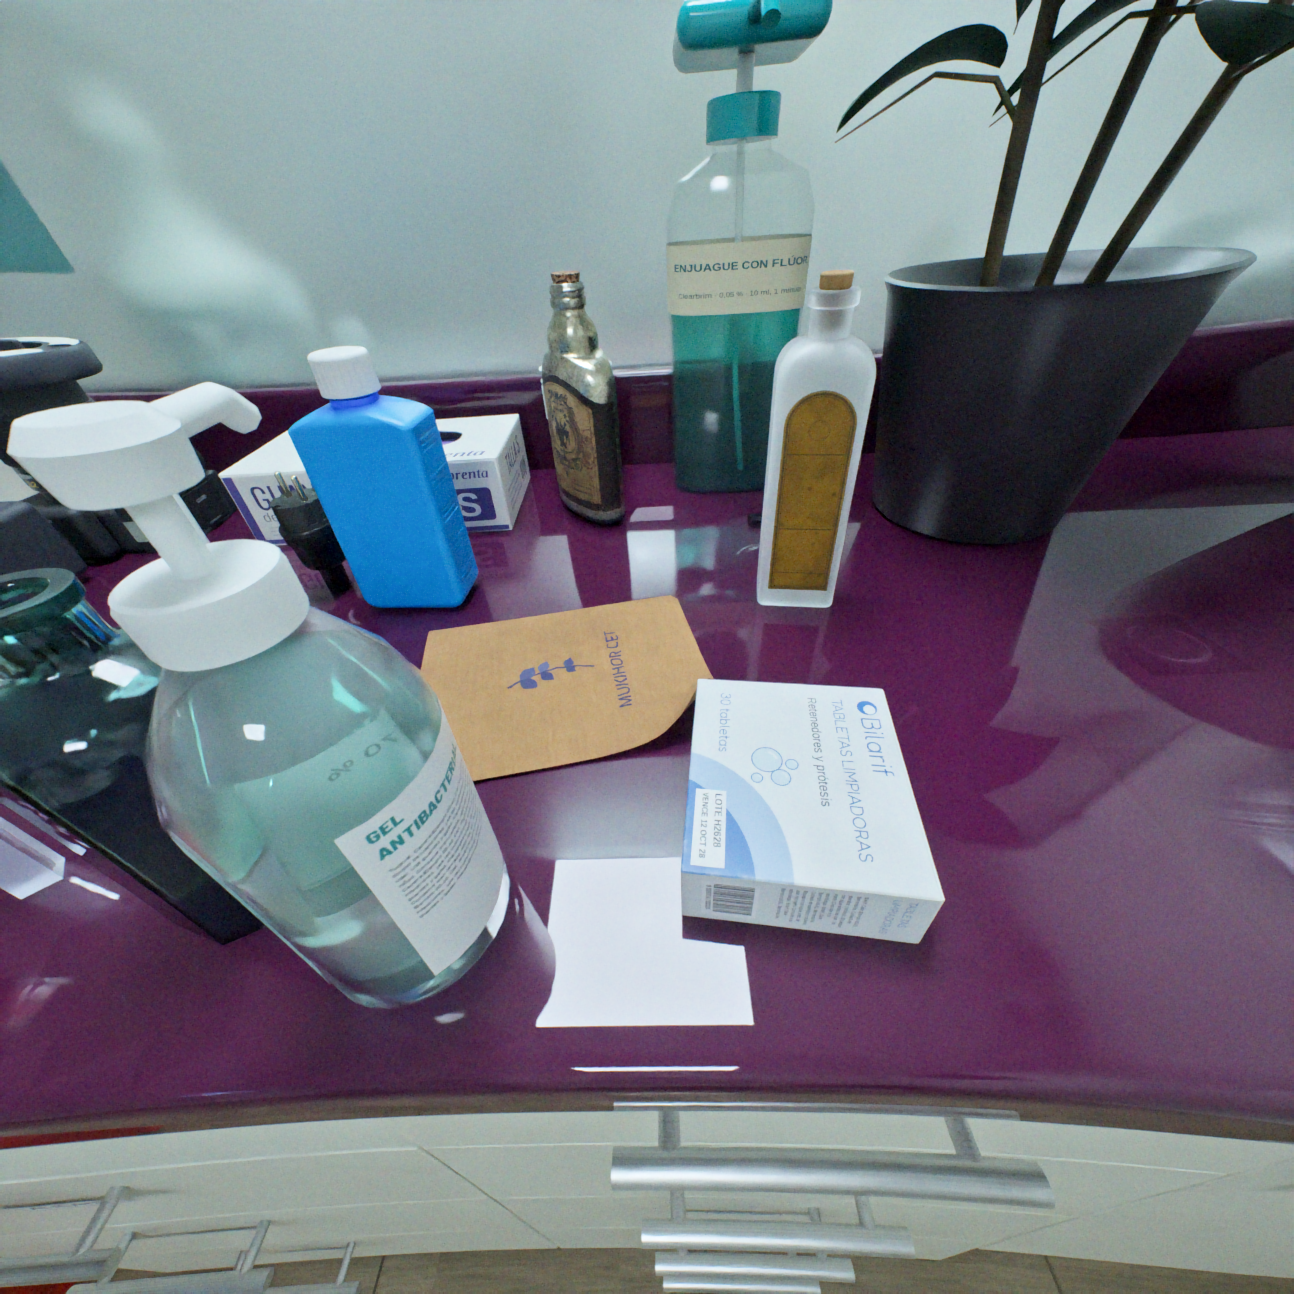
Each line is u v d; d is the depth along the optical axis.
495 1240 0.689
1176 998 0.194
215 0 0.429
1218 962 0.203
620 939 0.216
